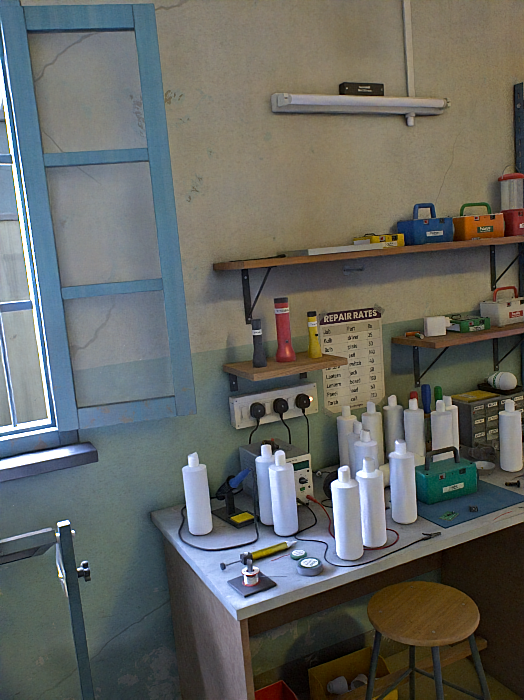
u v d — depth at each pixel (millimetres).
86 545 1791
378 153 2081
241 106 1862
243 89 1859
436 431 1963
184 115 1792
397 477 1602
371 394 2162
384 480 1853
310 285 2020
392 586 1887
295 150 1951
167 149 1641
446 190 2216
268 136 1908
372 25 2025
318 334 2050
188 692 1833
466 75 2205
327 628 2180
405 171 2134
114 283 1661
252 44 1858
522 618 1992
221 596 1369
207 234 1855
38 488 1719
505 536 2007
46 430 1726
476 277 2314
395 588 1874
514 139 2328
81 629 1411
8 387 1726
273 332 1980
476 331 2134
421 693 2107
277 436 2022
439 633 1641
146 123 1623
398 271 2162
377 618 1732
